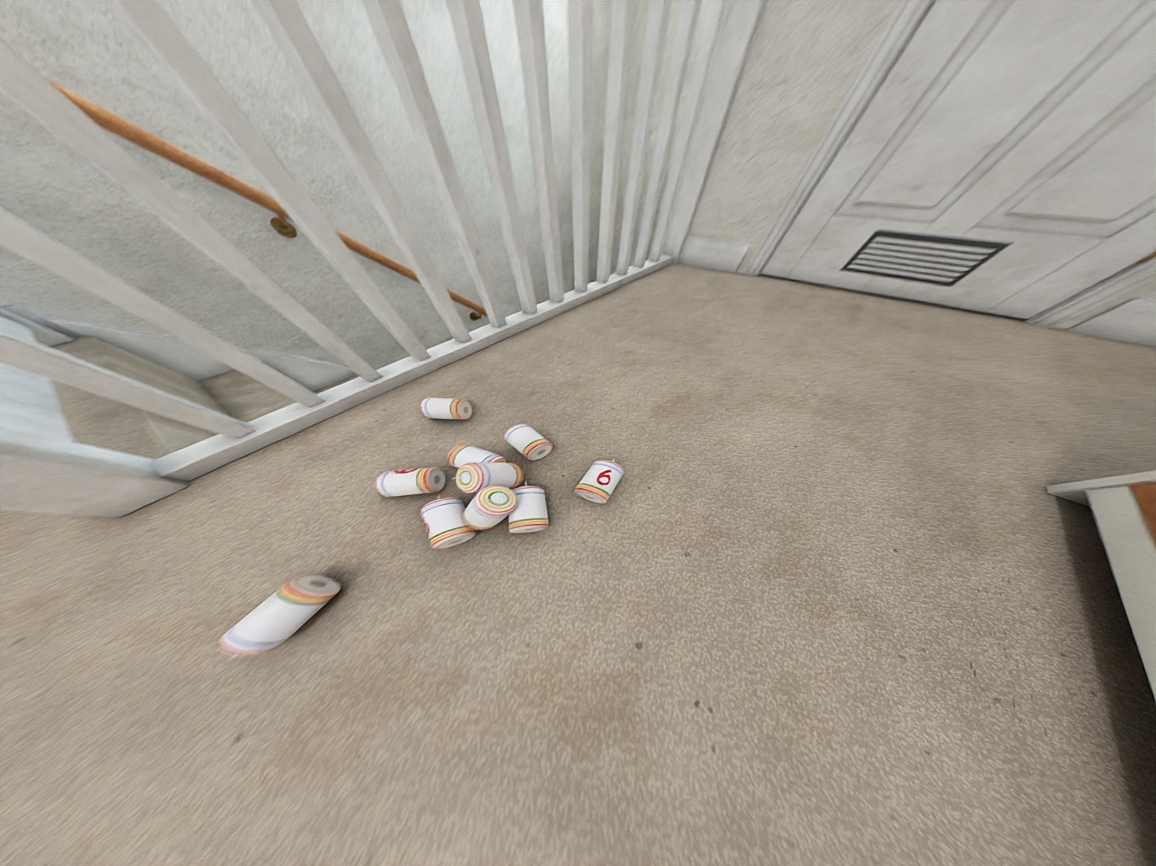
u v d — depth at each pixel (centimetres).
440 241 114.8
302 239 86.4
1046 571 31.5
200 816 20.4
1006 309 72.2
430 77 83.4
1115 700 24.3
